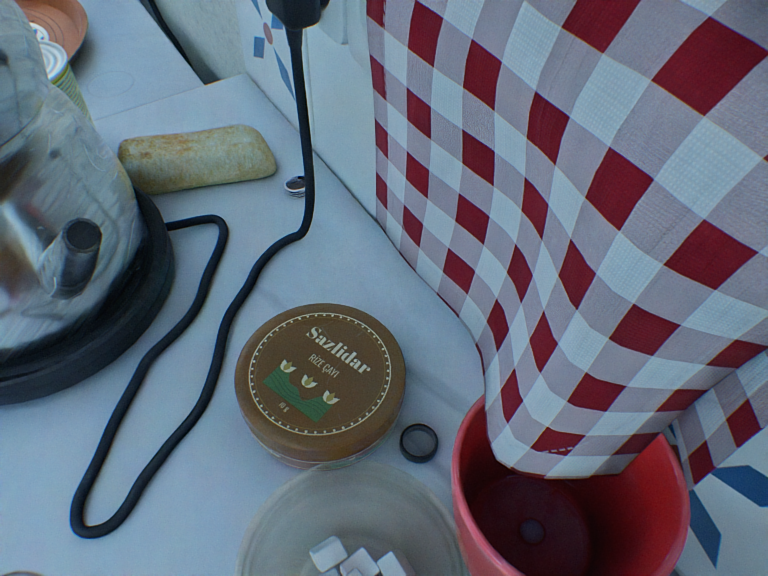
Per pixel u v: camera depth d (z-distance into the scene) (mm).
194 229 499
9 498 360
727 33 133
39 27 723
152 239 458
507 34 180
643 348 181
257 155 523
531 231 216
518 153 199
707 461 225
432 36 208
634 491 307
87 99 677
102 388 408
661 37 143
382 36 233
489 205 233
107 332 400
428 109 228
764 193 135
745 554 284
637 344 180
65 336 386
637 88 148
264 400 366
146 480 364
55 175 341
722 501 284
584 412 208
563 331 196
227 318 436
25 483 366
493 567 257
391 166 281
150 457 378
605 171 161
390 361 384
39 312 360
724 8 133
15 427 389
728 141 136
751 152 133
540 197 199
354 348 390
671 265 158
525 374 221
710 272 155
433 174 249
